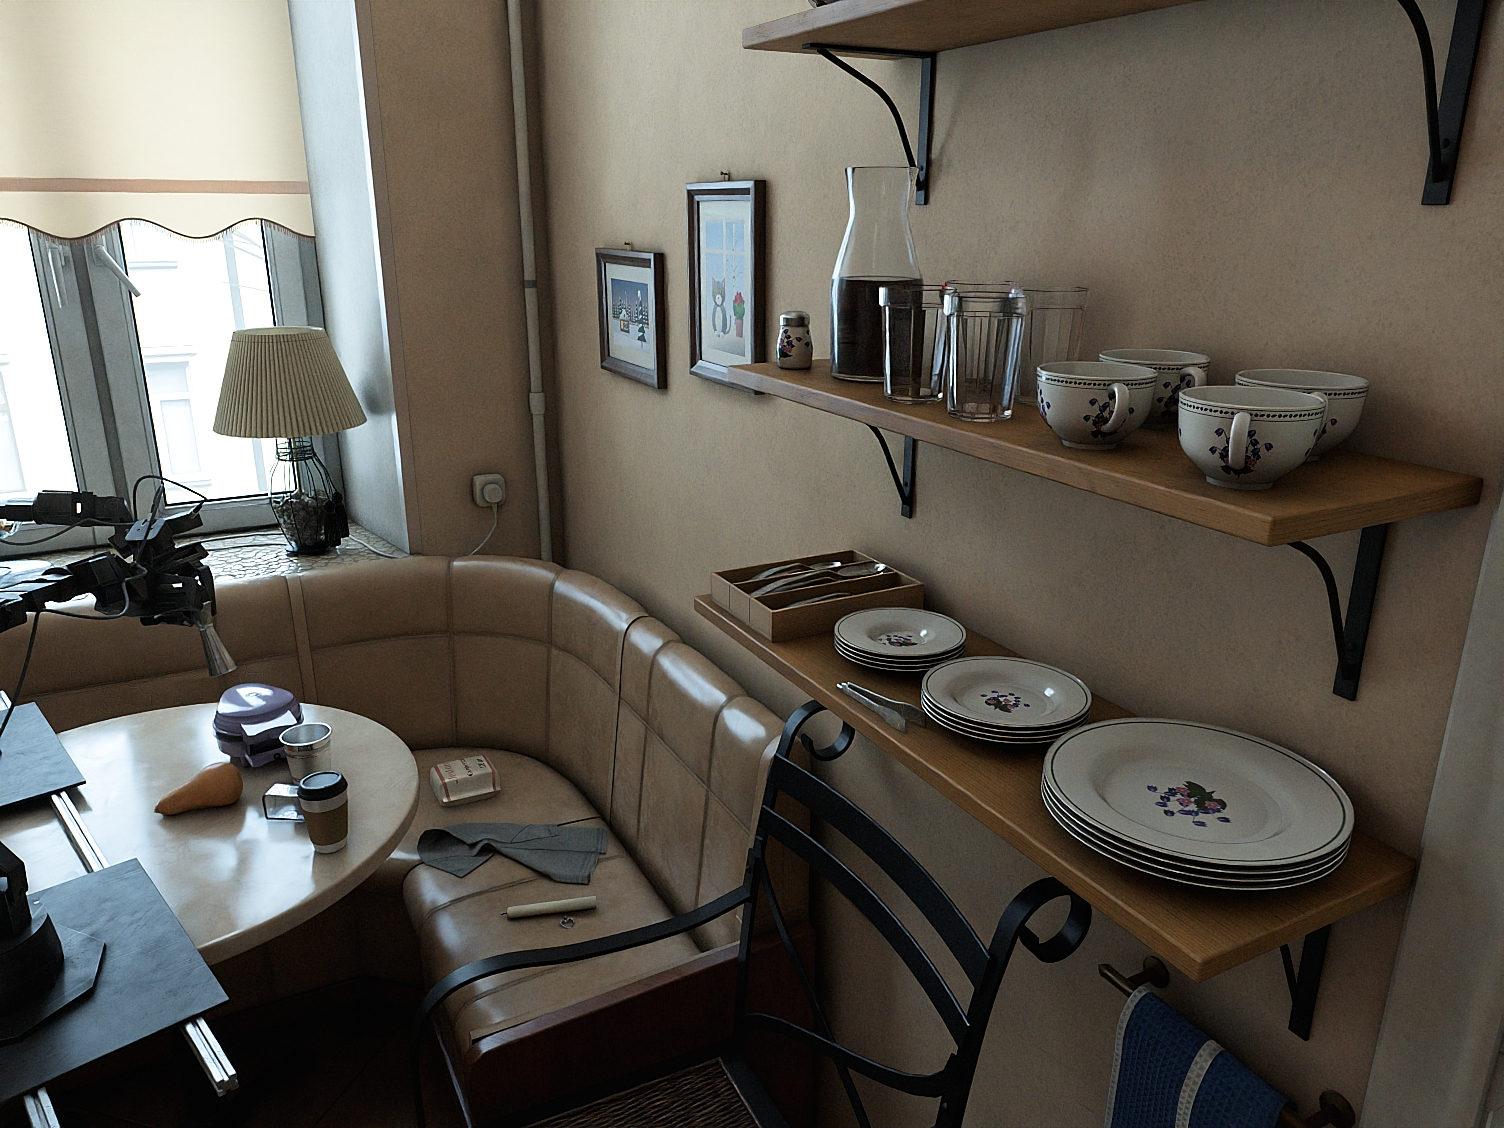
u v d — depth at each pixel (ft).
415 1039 4.398
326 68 7.717
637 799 6.723
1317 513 2.207
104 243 7.847
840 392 3.570
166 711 6.466
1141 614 3.447
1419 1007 2.753
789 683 5.667
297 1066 6.875
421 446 8.113
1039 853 2.804
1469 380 2.471
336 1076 6.938
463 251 7.875
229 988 6.619
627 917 6.108
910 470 4.421
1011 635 4.026
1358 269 2.663
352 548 8.435
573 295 7.791
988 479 4.016
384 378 8.003
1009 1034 4.393
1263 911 2.537
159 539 5.157
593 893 6.311
